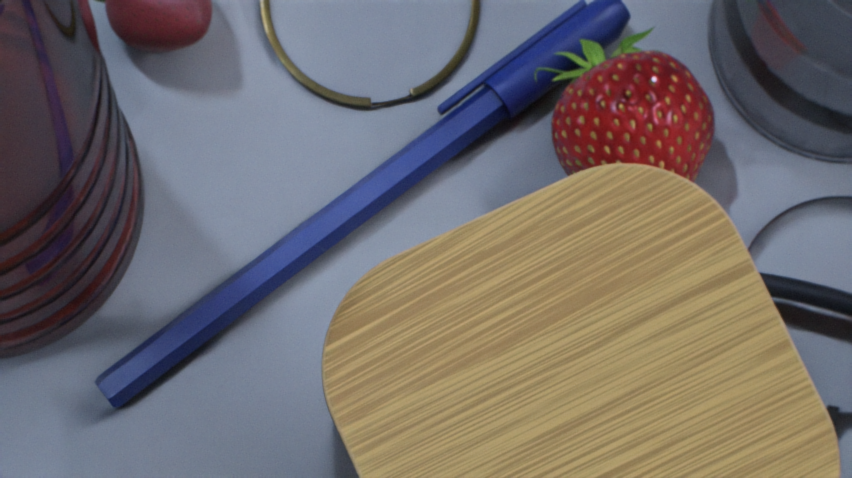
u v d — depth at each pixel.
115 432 0.530
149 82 0.541
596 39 0.534
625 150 0.509
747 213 0.539
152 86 0.541
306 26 0.544
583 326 0.422
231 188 0.538
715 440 0.420
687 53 0.544
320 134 0.540
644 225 0.425
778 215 0.533
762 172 0.540
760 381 0.421
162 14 0.519
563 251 0.424
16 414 0.530
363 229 0.537
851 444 0.532
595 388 0.421
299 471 0.529
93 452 0.529
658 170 0.426
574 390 0.420
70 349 0.532
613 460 0.419
